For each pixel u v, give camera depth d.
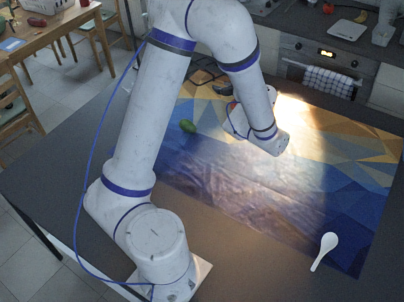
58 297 1.819
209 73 1.791
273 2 2.130
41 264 1.960
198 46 2.470
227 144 1.482
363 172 1.340
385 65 1.733
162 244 0.853
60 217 1.268
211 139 1.508
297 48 1.949
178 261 0.890
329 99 1.657
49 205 1.308
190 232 1.203
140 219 0.906
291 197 1.280
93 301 1.801
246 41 0.735
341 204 1.245
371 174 1.331
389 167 1.349
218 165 1.405
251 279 1.075
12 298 1.815
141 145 0.892
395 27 1.884
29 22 2.480
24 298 1.816
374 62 1.740
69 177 1.401
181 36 0.787
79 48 3.668
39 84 3.243
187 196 1.309
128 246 0.855
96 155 1.479
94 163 1.448
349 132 1.496
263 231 1.190
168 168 1.407
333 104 1.630
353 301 1.002
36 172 1.429
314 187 1.305
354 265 1.081
